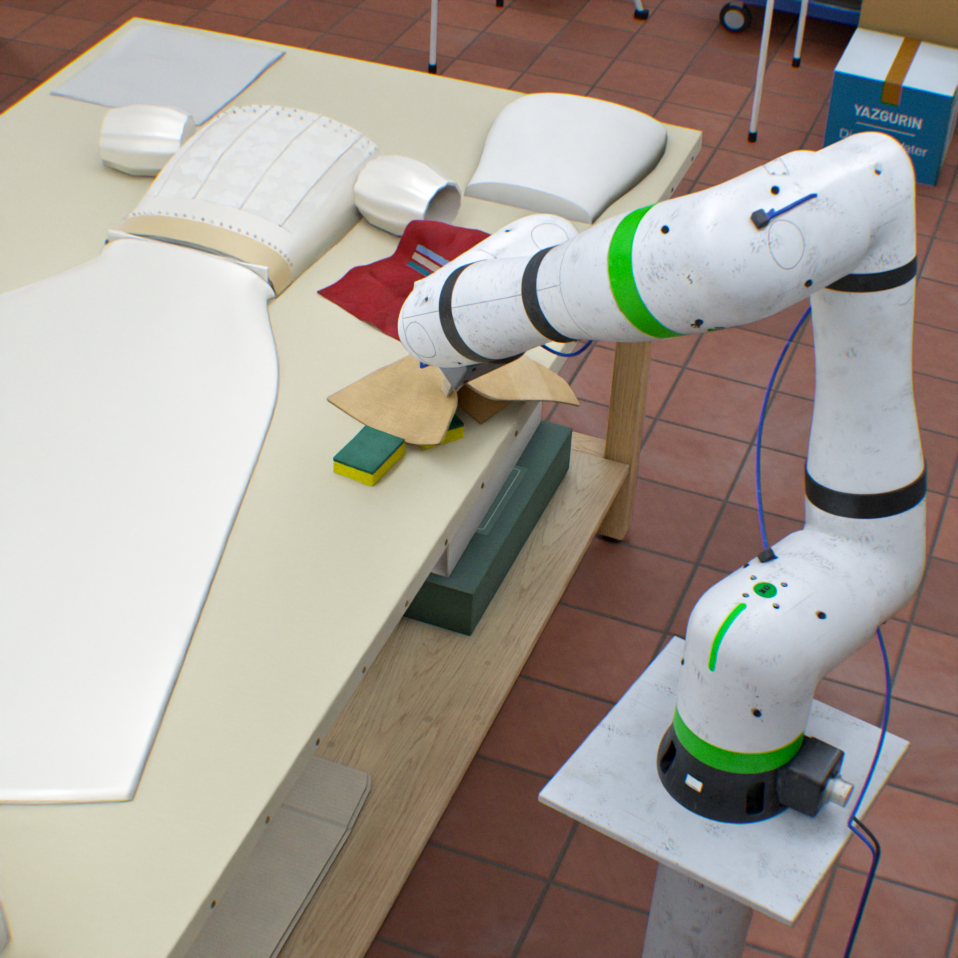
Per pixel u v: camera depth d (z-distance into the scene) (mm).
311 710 1896
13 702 1878
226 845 1744
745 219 1500
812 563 1747
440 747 2754
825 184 1555
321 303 2520
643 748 1888
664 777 1840
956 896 2800
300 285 2555
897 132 4619
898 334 1687
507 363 2154
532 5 5490
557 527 3184
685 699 1774
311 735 1869
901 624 3310
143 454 2225
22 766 1807
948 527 3542
